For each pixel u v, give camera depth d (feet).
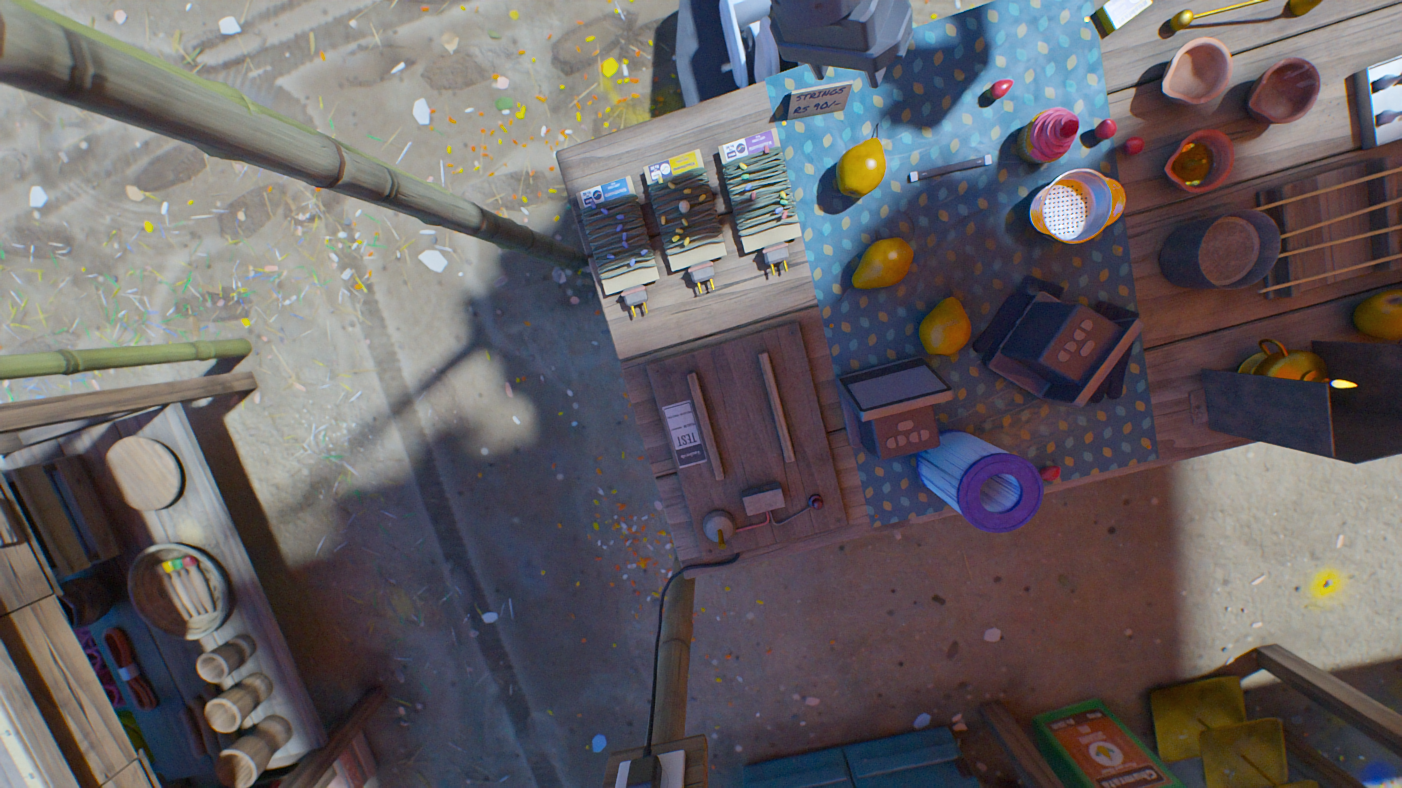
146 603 4.889
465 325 5.268
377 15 4.811
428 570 5.771
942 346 2.245
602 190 2.338
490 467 5.517
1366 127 2.148
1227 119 2.194
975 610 5.484
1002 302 2.372
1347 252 2.231
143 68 1.113
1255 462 5.056
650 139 2.338
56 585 3.596
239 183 5.151
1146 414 2.421
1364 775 5.553
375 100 4.941
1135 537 5.251
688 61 4.214
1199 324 2.340
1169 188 2.252
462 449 5.500
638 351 2.507
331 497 5.684
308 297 5.311
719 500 2.552
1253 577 5.253
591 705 5.949
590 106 4.841
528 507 5.571
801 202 2.347
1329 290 2.285
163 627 4.893
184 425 4.702
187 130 1.234
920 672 5.643
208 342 4.995
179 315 5.420
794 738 5.872
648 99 4.798
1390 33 2.107
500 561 5.700
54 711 3.415
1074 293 2.347
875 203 2.330
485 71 4.840
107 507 4.862
